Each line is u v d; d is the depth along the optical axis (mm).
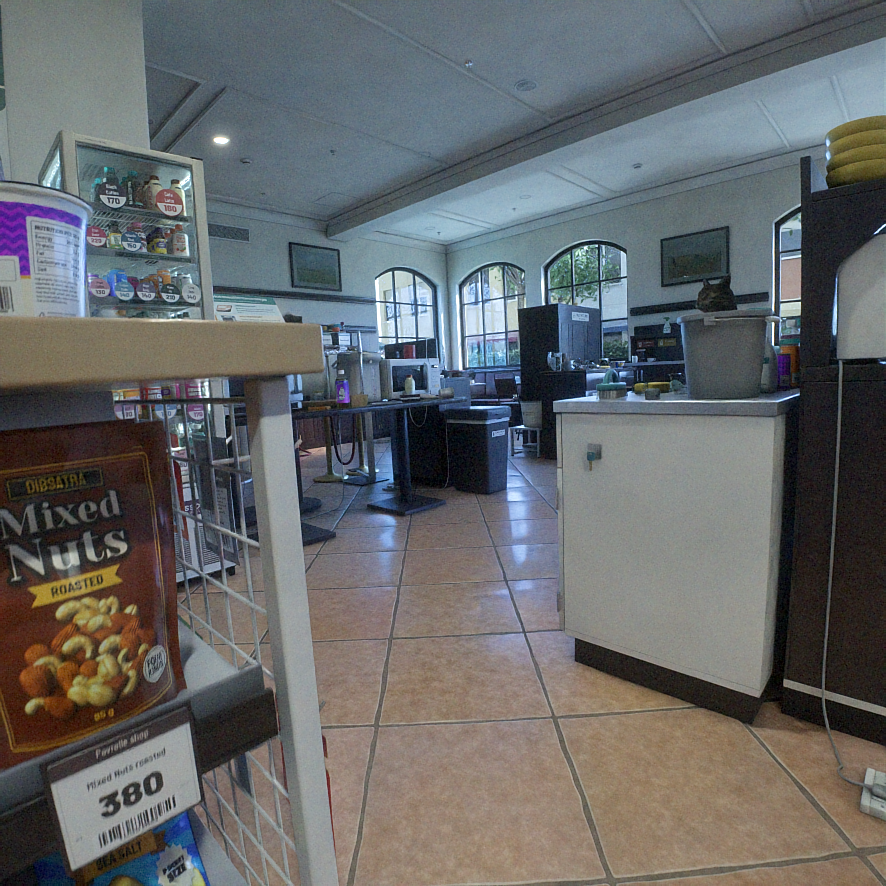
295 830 364
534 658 1565
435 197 6064
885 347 1012
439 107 4388
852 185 997
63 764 255
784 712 1218
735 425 1136
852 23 3172
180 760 301
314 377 3498
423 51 3546
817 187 1111
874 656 1067
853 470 1062
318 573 2364
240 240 6634
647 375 6563
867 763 1032
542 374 5018
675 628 1288
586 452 1407
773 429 1083
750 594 1154
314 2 3009
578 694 1370
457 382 4080
